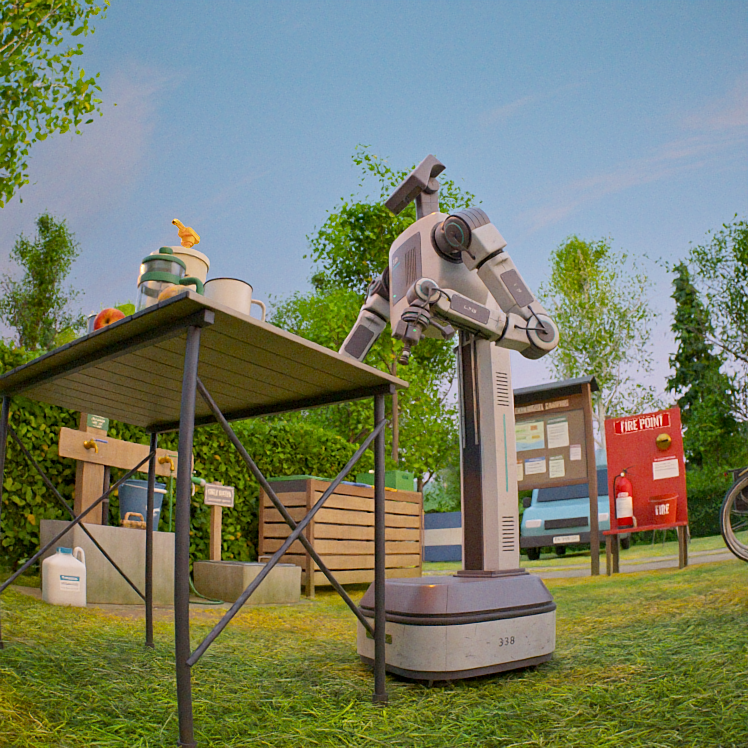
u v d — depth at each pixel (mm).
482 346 1670
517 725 885
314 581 3968
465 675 1214
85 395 1411
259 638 1967
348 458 5621
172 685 1144
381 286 1883
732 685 808
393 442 6744
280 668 1419
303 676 1369
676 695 874
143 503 3024
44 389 1364
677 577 3543
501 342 1461
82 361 1104
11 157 3933
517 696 1049
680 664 1096
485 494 1551
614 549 5047
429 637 1236
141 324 958
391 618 1330
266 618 2649
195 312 913
